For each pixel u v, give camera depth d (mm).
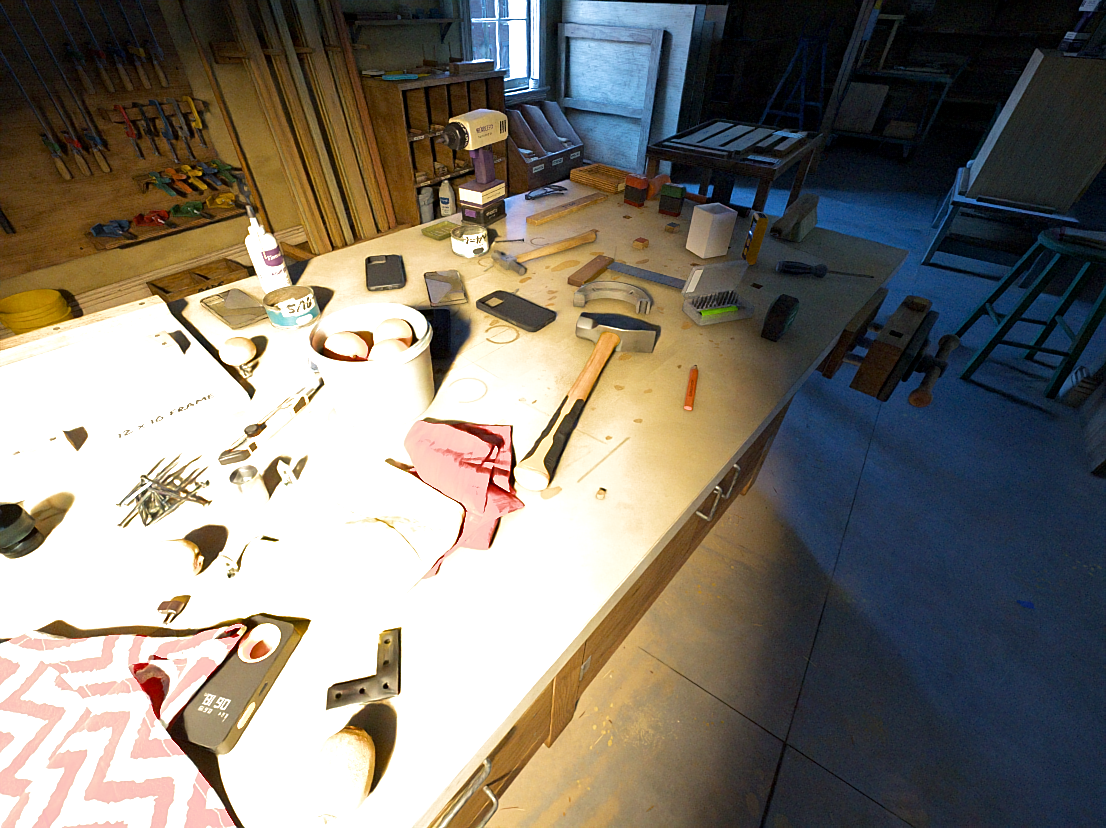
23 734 399
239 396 715
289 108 2717
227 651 421
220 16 2451
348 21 2867
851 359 989
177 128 2470
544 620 488
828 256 1200
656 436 695
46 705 416
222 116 2561
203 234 2765
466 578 521
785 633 1363
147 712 386
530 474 593
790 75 7584
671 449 676
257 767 391
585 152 4890
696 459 663
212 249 2832
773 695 1240
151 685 421
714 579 1483
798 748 1155
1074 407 2168
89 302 2450
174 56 2354
